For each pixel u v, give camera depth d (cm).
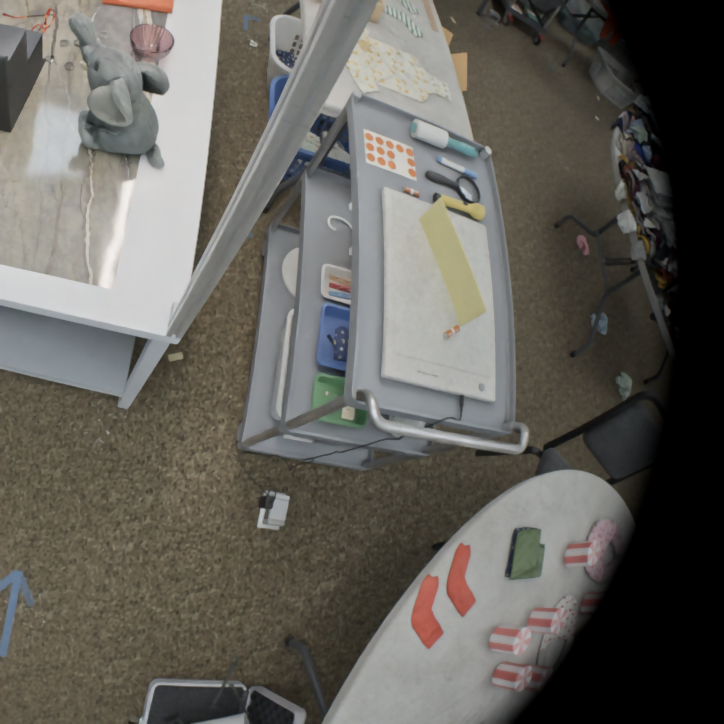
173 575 159.0
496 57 254.4
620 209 216.1
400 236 104.6
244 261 197.9
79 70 125.2
